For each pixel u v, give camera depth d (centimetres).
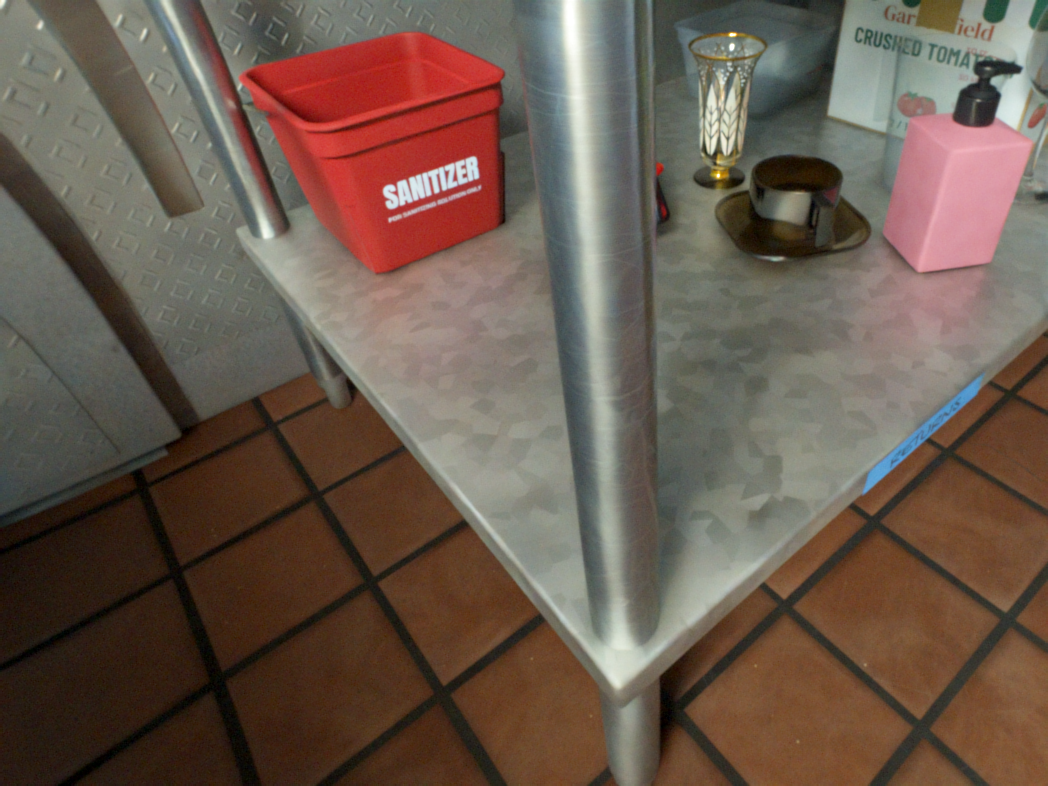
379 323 64.3
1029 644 67.2
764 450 51.1
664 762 60.1
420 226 69.7
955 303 64.1
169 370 87.1
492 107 67.2
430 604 72.0
